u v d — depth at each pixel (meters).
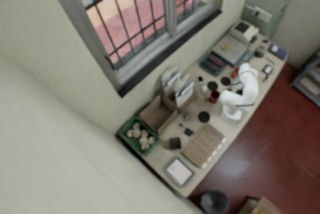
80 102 0.756
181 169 1.160
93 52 0.668
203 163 1.152
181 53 1.245
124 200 0.334
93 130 0.734
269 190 1.737
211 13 1.236
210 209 1.618
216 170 1.895
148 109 1.216
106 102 0.923
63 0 0.429
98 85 0.784
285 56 1.509
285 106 2.158
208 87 1.414
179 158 1.181
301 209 1.600
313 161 1.811
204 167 1.141
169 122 1.273
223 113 1.275
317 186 1.683
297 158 1.853
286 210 1.615
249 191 1.760
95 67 0.695
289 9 1.832
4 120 0.183
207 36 1.405
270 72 1.437
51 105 0.448
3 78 0.268
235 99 0.876
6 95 0.234
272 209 1.294
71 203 0.177
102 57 0.727
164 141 1.259
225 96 0.900
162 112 1.350
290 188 1.714
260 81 1.421
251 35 1.481
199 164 1.151
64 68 0.571
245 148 1.973
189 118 1.321
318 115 2.060
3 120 0.181
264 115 2.128
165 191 0.948
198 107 1.354
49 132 0.294
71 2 0.453
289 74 2.371
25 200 0.122
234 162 1.916
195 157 1.173
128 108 1.170
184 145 1.238
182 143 1.245
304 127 2.009
